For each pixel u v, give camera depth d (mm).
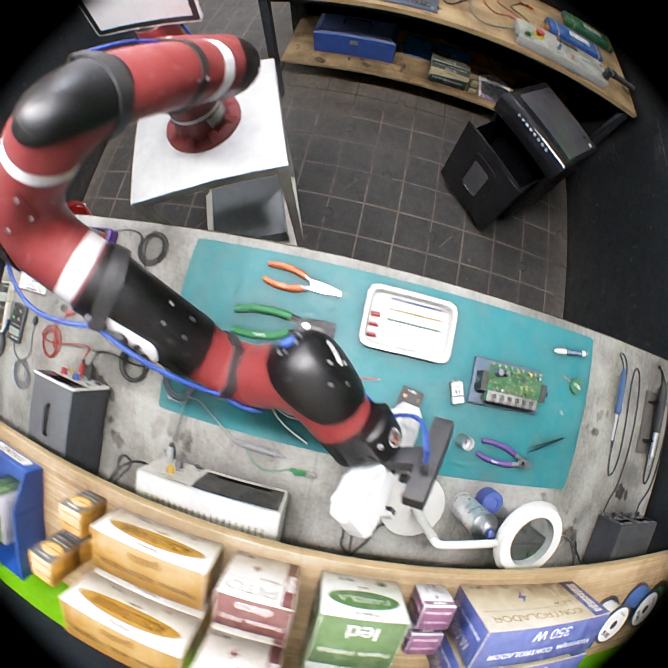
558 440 781
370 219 1706
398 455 480
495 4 981
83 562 319
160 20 423
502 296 1683
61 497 383
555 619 276
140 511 383
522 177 1468
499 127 1348
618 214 1223
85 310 363
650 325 983
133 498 388
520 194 1326
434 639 320
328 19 1392
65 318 811
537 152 1139
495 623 283
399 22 1538
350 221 1705
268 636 283
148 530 353
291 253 820
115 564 306
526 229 1706
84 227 350
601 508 777
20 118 176
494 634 267
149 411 797
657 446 786
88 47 1164
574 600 315
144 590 313
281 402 443
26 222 266
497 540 556
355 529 472
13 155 196
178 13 410
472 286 1686
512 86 1542
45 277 322
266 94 839
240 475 789
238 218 1450
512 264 1694
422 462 428
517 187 1187
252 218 1450
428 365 802
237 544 382
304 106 1750
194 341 450
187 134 788
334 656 286
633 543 646
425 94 1759
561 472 785
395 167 1724
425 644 319
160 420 796
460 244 1699
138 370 803
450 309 795
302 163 1726
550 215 1713
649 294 1002
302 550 393
